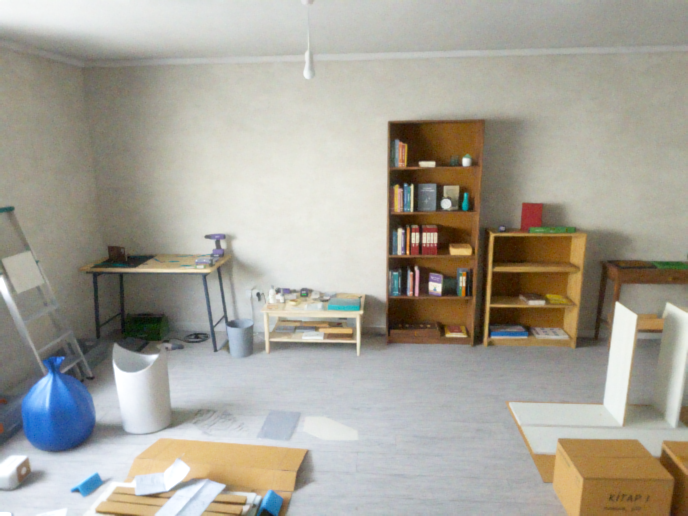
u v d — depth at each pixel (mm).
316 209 4691
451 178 4509
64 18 3023
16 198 3753
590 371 4061
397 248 4453
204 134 4611
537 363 4219
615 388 3329
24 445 3151
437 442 3127
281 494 2674
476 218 4355
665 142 4313
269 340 4454
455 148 4446
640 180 4401
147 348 4623
